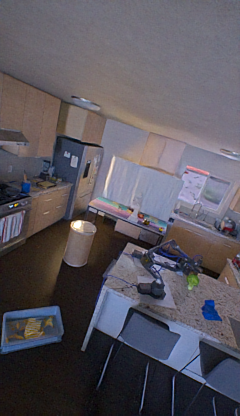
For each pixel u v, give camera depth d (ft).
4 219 8.512
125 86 3.609
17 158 11.193
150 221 12.948
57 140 13.700
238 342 5.537
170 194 13.388
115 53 2.251
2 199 9.052
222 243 14.101
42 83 7.205
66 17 1.800
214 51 1.561
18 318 7.250
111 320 7.595
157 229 12.145
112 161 13.856
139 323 4.980
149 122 8.391
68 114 12.968
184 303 6.331
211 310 6.361
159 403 6.263
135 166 13.509
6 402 5.245
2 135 8.140
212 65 1.792
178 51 1.744
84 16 1.681
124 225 15.804
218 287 7.759
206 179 15.254
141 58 2.152
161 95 3.404
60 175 14.374
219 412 6.541
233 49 1.454
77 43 2.328
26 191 10.369
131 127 15.548
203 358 5.698
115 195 14.499
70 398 5.716
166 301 6.114
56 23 1.988
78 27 1.917
